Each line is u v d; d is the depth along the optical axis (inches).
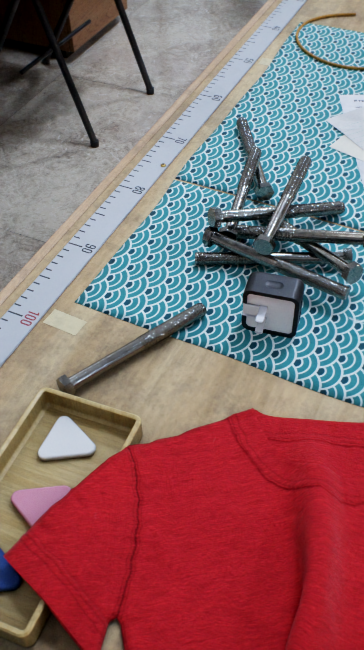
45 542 18.03
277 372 22.78
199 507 19.45
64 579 17.49
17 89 98.67
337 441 20.86
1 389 22.69
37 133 90.95
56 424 21.27
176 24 110.74
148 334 23.37
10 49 106.82
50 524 18.31
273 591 17.80
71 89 83.94
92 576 17.78
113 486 19.25
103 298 25.30
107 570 18.05
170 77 99.59
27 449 20.94
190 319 23.97
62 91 97.92
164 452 20.57
